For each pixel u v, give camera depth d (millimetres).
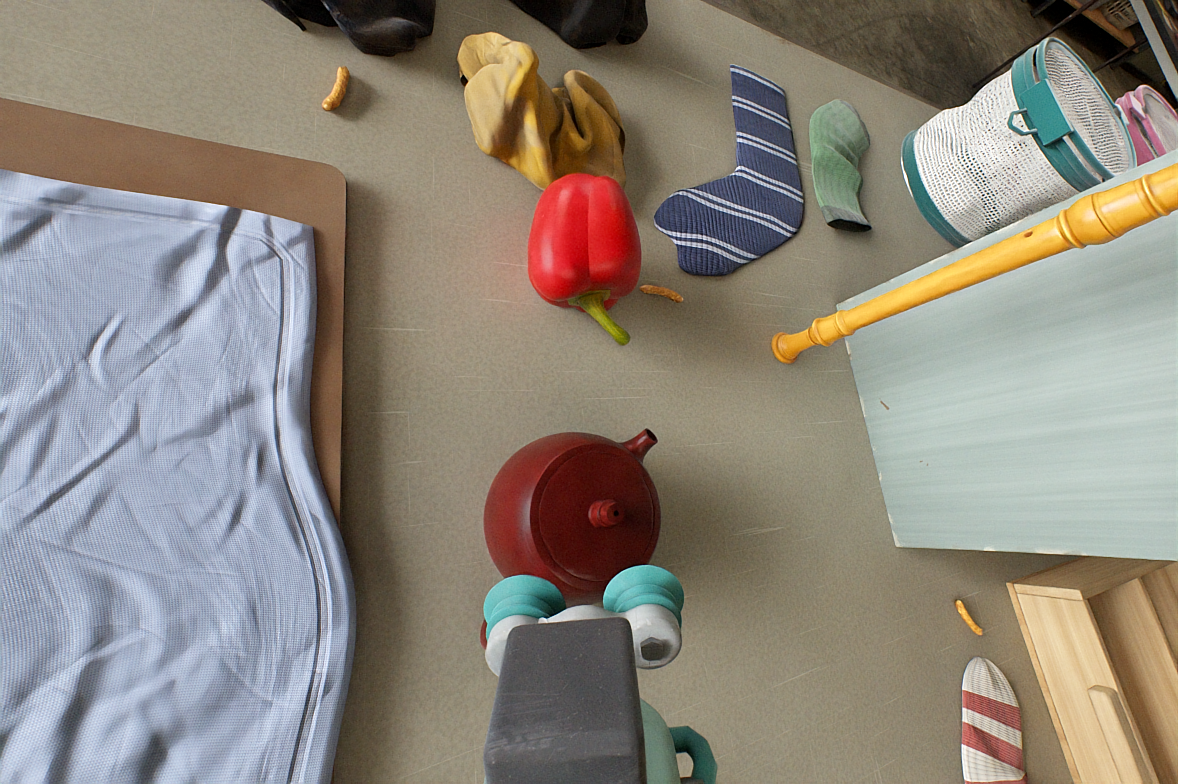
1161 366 288
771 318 432
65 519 197
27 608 186
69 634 189
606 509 236
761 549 357
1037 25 4303
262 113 283
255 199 260
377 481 257
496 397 299
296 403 242
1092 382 313
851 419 443
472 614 260
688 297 394
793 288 457
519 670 112
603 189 291
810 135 537
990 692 413
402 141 318
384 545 250
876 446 440
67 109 243
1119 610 503
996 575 476
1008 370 352
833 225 514
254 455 228
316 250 267
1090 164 497
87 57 253
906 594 413
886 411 432
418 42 345
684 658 307
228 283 243
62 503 197
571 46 410
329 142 296
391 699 234
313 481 236
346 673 221
